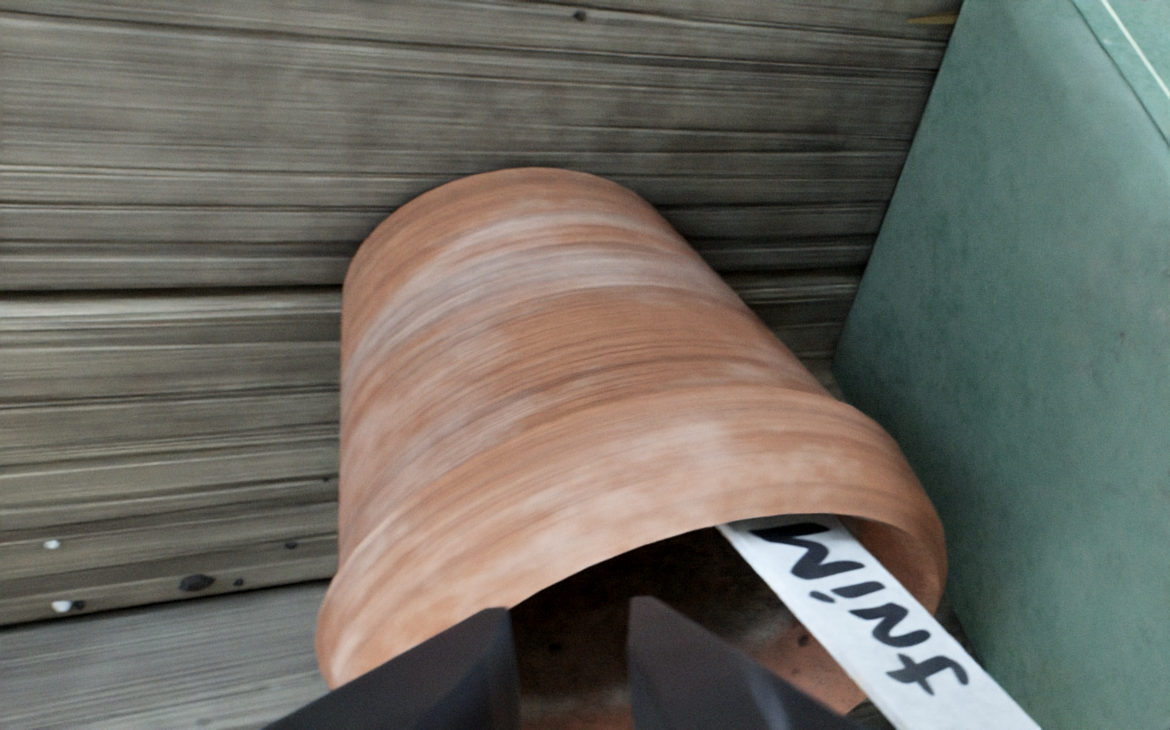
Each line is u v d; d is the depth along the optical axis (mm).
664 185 205
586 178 193
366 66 171
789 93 202
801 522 170
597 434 152
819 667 209
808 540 167
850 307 245
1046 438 202
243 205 178
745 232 219
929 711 146
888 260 229
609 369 162
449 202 183
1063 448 199
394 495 158
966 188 208
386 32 168
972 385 215
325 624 159
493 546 147
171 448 204
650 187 204
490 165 189
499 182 186
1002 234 202
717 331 174
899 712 143
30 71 156
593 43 181
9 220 168
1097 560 197
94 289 182
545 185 187
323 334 199
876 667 149
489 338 166
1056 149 189
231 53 163
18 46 154
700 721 86
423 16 169
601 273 175
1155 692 191
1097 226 184
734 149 205
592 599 210
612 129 193
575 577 210
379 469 163
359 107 174
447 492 151
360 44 168
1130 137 181
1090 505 196
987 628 224
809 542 167
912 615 162
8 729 213
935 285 219
